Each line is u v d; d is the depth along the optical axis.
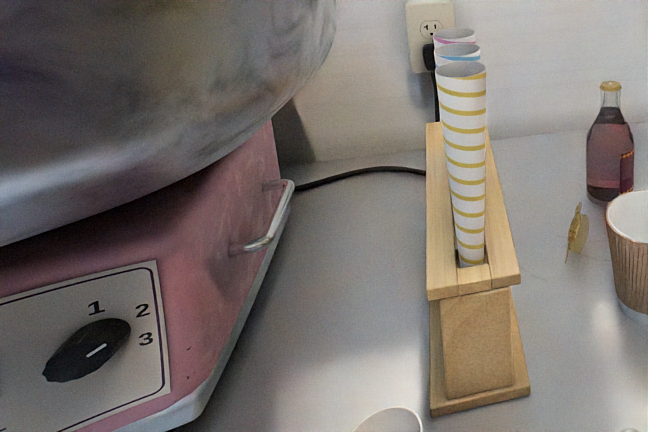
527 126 1.099
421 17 0.952
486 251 0.551
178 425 0.526
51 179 0.394
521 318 0.644
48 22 0.361
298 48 0.520
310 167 0.962
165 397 0.517
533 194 0.879
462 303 0.511
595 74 1.105
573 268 0.721
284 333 0.629
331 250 0.758
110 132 0.397
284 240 0.779
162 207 0.528
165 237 0.493
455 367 0.527
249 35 0.460
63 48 0.368
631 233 0.686
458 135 0.489
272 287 0.695
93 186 0.424
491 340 0.529
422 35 0.960
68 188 0.410
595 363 0.587
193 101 0.431
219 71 0.443
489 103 1.068
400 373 0.578
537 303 0.665
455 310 0.511
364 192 0.888
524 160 0.978
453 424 0.527
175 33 0.409
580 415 0.534
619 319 0.642
